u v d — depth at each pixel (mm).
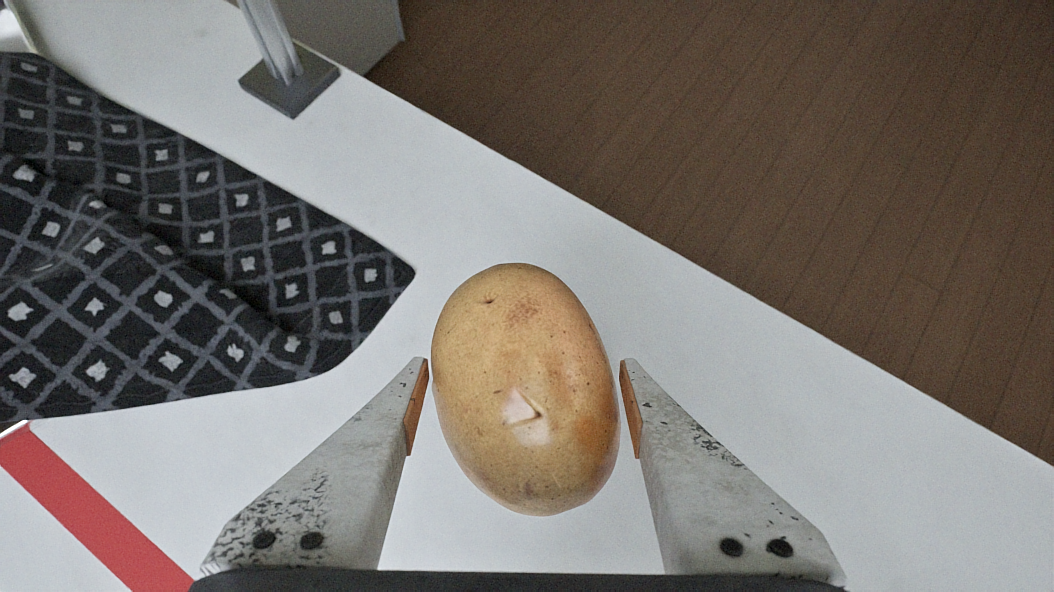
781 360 424
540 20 1689
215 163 485
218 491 386
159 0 565
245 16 457
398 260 450
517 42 1655
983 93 1590
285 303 435
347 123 507
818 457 396
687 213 1434
